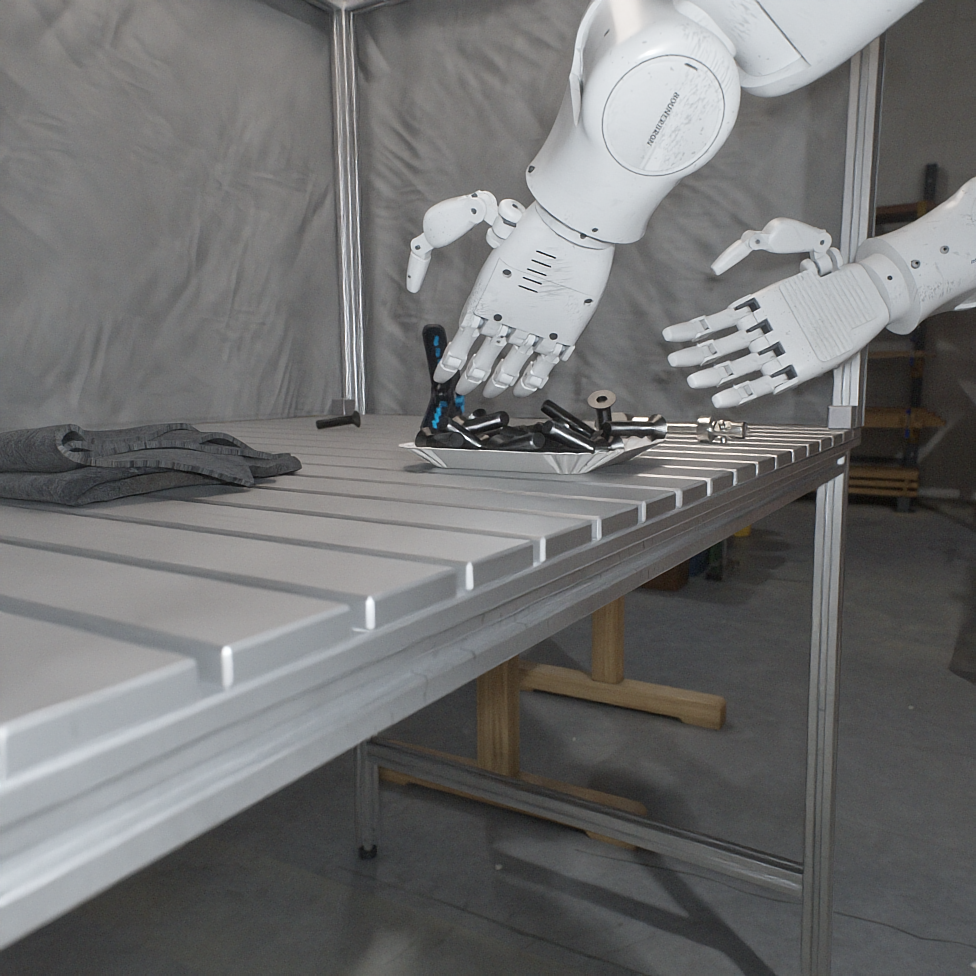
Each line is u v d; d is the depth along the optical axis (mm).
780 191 1076
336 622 261
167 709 211
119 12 1079
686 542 565
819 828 1100
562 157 460
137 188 1110
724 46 407
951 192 5375
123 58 1086
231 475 515
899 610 3075
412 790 1778
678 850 1203
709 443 832
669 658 2572
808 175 1061
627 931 1336
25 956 1304
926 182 5355
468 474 601
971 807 1712
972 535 4430
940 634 2801
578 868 1500
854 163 996
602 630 2189
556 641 2738
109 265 1080
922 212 4908
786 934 1331
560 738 2021
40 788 185
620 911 1384
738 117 1096
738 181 1105
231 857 1546
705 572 3654
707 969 1254
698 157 436
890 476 5206
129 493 495
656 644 2703
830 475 956
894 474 5194
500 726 1669
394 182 1391
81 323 1052
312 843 1587
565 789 1650
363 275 1432
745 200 1102
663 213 1156
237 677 229
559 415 672
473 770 1402
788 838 1595
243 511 446
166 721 212
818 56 398
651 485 534
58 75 1020
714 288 1135
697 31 400
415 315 1392
